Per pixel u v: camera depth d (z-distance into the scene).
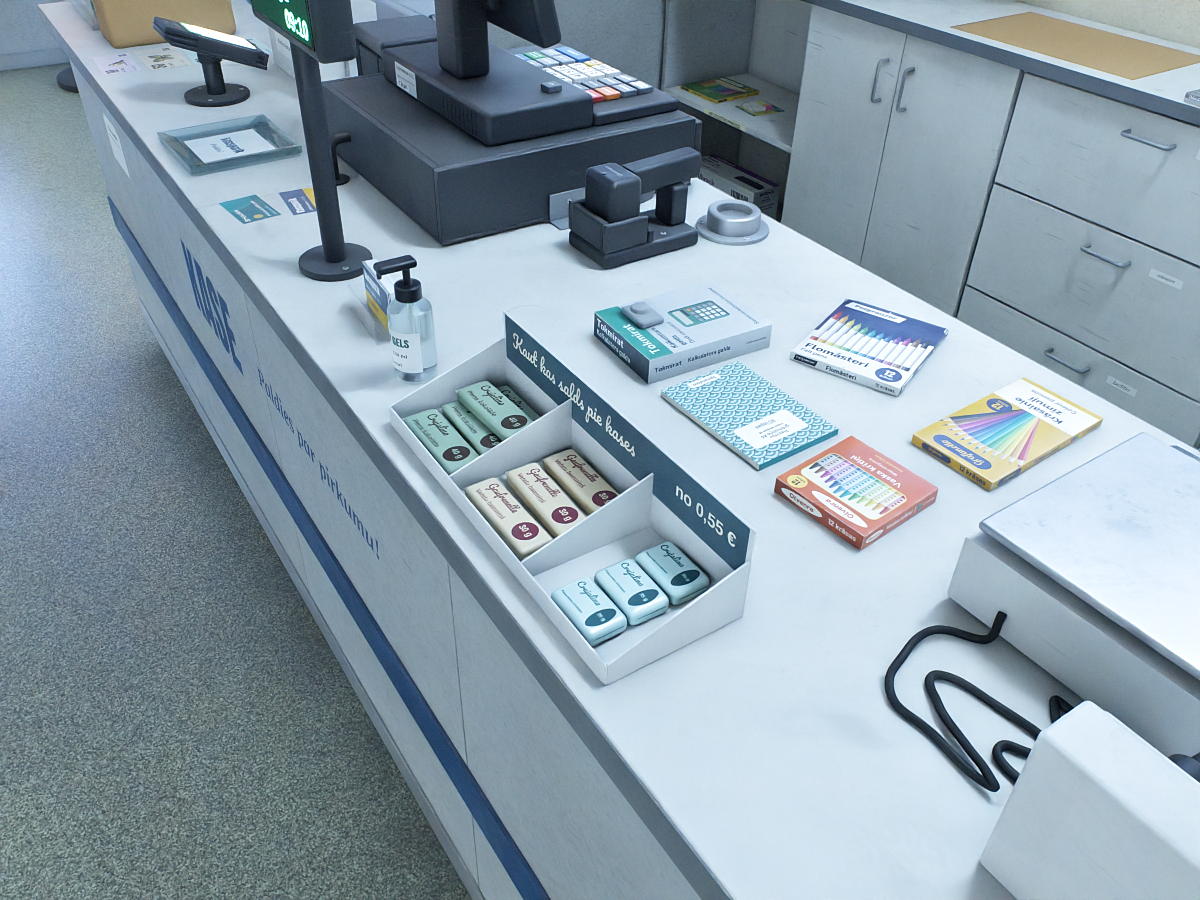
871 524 0.829
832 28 2.496
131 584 2.016
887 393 1.020
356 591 1.409
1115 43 2.158
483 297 1.165
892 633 0.754
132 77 1.800
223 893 1.500
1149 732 0.660
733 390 1.004
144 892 1.498
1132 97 1.905
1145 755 0.516
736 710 0.692
